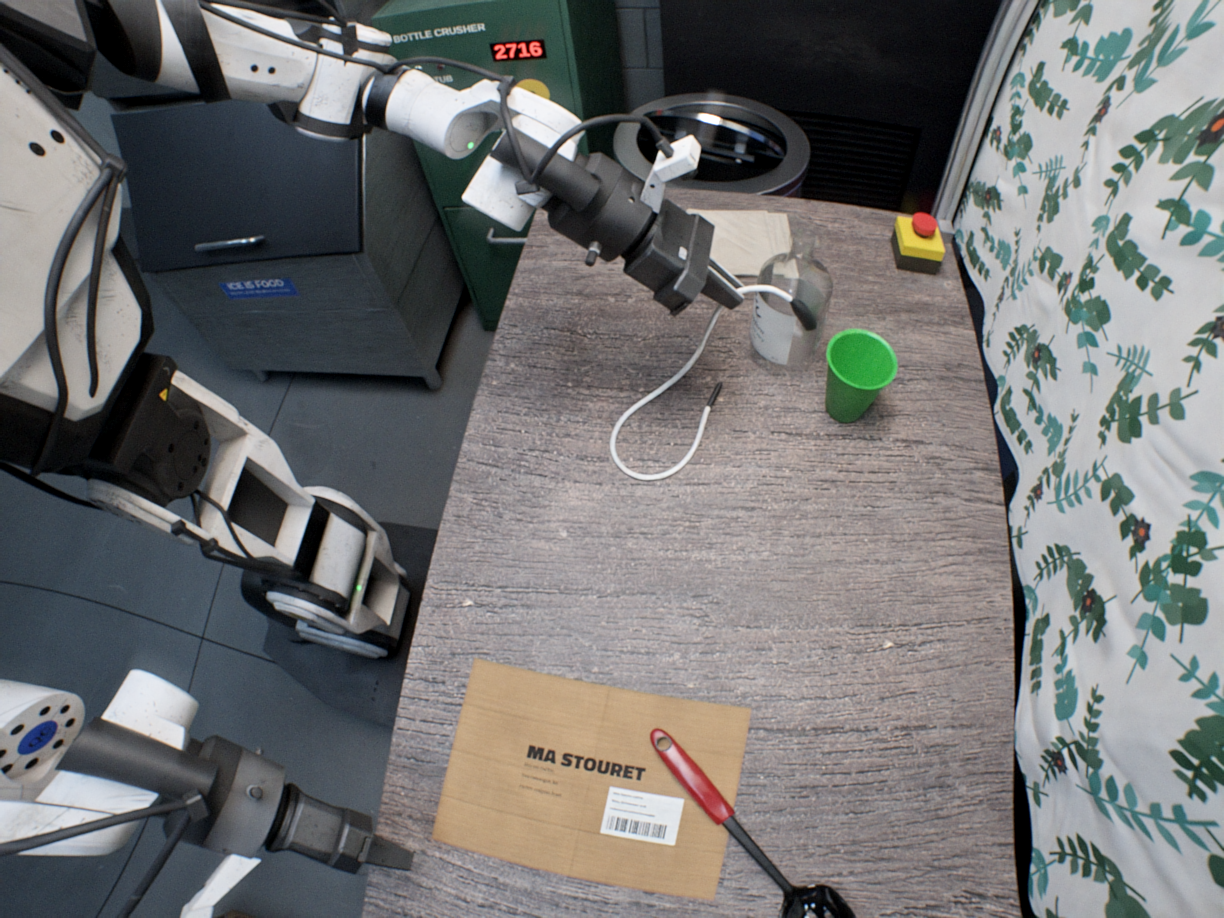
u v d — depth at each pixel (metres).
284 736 1.334
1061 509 0.551
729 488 0.726
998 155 0.704
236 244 1.200
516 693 0.629
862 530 0.688
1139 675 0.385
